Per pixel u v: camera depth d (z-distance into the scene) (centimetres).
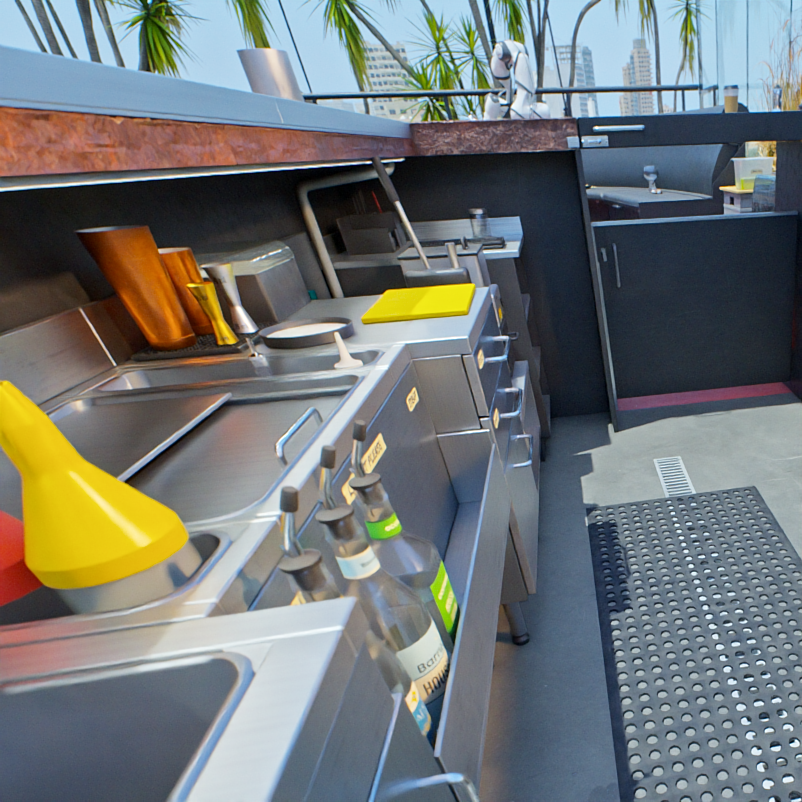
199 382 91.2
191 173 75.5
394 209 224.7
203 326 110.4
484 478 122.9
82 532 43.7
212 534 53.9
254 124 88.9
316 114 113.8
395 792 46.9
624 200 404.9
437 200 226.0
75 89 55.7
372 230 199.6
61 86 54.1
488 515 100.9
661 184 460.7
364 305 133.7
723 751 124.8
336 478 69.7
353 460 63.0
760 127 211.1
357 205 208.6
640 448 251.6
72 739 41.5
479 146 197.5
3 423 40.4
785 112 210.2
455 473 121.0
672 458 242.9
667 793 117.2
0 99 47.9
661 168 455.7
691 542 190.2
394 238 212.2
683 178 429.5
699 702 136.6
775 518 201.5
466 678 71.9
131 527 45.6
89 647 41.6
